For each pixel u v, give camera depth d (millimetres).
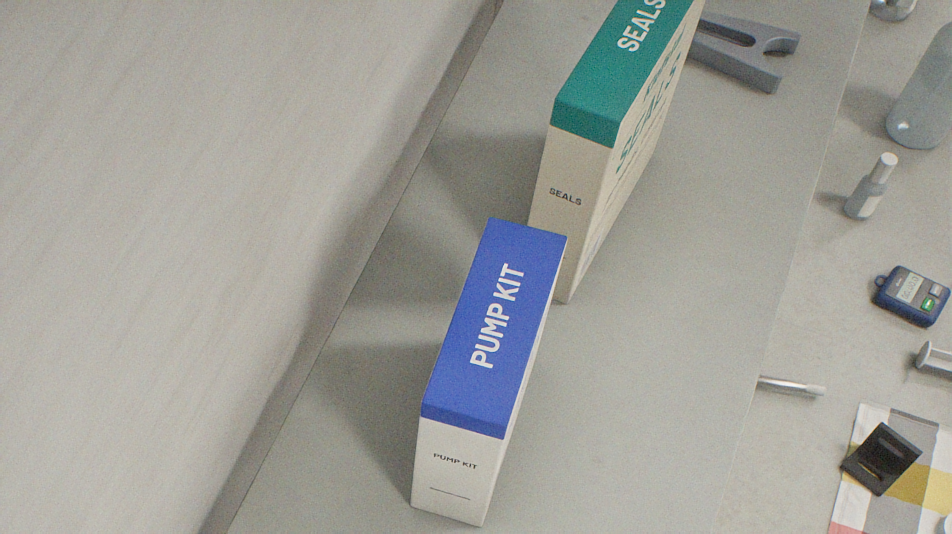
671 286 548
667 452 504
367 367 525
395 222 565
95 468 372
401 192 652
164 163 339
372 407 514
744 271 552
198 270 396
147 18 297
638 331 535
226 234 409
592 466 501
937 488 1086
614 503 492
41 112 265
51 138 274
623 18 461
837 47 626
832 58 622
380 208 617
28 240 280
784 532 1065
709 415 514
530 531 486
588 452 504
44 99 265
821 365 1154
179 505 470
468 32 668
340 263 578
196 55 333
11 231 272
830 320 1180
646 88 455
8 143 257
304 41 414
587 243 506
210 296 416
